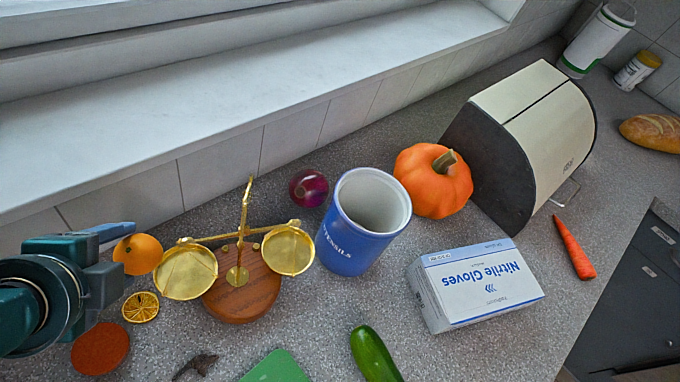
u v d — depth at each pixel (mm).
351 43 744
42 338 248
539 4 1070
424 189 680
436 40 847
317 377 518
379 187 588
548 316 680
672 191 1040
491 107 716
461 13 974
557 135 762
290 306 568
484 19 990
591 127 872
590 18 1278
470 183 712
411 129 904
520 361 612
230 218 632
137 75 539
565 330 672
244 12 612
